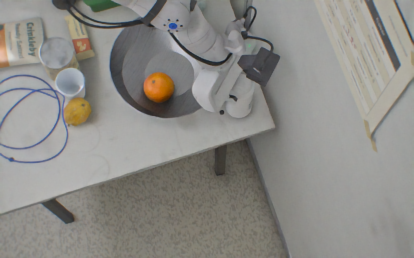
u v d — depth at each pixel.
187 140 1.787
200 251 2.465
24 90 1.821
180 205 2.509
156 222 2.492
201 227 2.488
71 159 1.772
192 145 1.784
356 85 1.108
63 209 2.328
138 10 1.398
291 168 1.893
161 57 1.843
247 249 2.468
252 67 1.475
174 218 2.496
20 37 1.824
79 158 1.772
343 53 1.121
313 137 1.529
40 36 1.840
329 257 1.760
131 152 1.777
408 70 0.884
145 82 1.764
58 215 2.331
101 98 1.816
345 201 1.426
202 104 1.589
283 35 1.509
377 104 1.038
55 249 2.464
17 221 2.490
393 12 0.873
